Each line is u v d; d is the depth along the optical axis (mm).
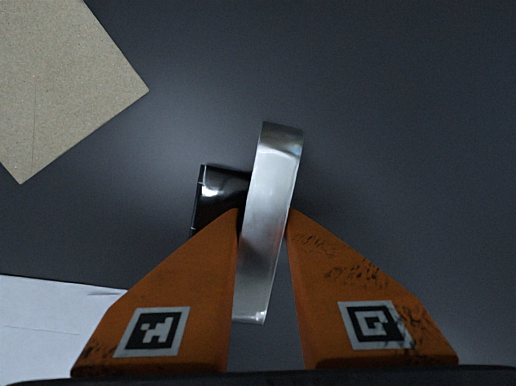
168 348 83
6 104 196
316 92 205
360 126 209
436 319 236
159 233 215
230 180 190
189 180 210
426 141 213
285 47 199
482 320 237
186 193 211
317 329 89
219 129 205
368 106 208
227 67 199
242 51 198
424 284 230
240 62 199
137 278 219
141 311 96
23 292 215
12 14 185
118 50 193
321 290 104
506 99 211
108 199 209
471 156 216
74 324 221
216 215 193
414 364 82
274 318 229
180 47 196
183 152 207
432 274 229
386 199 219
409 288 230
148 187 209
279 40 198
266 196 153
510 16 203
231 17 195
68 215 210
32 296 216
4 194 206
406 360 81
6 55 189
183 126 204
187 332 88
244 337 231
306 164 212
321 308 96
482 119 213
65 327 221
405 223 222
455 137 214
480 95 210
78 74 193
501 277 232
